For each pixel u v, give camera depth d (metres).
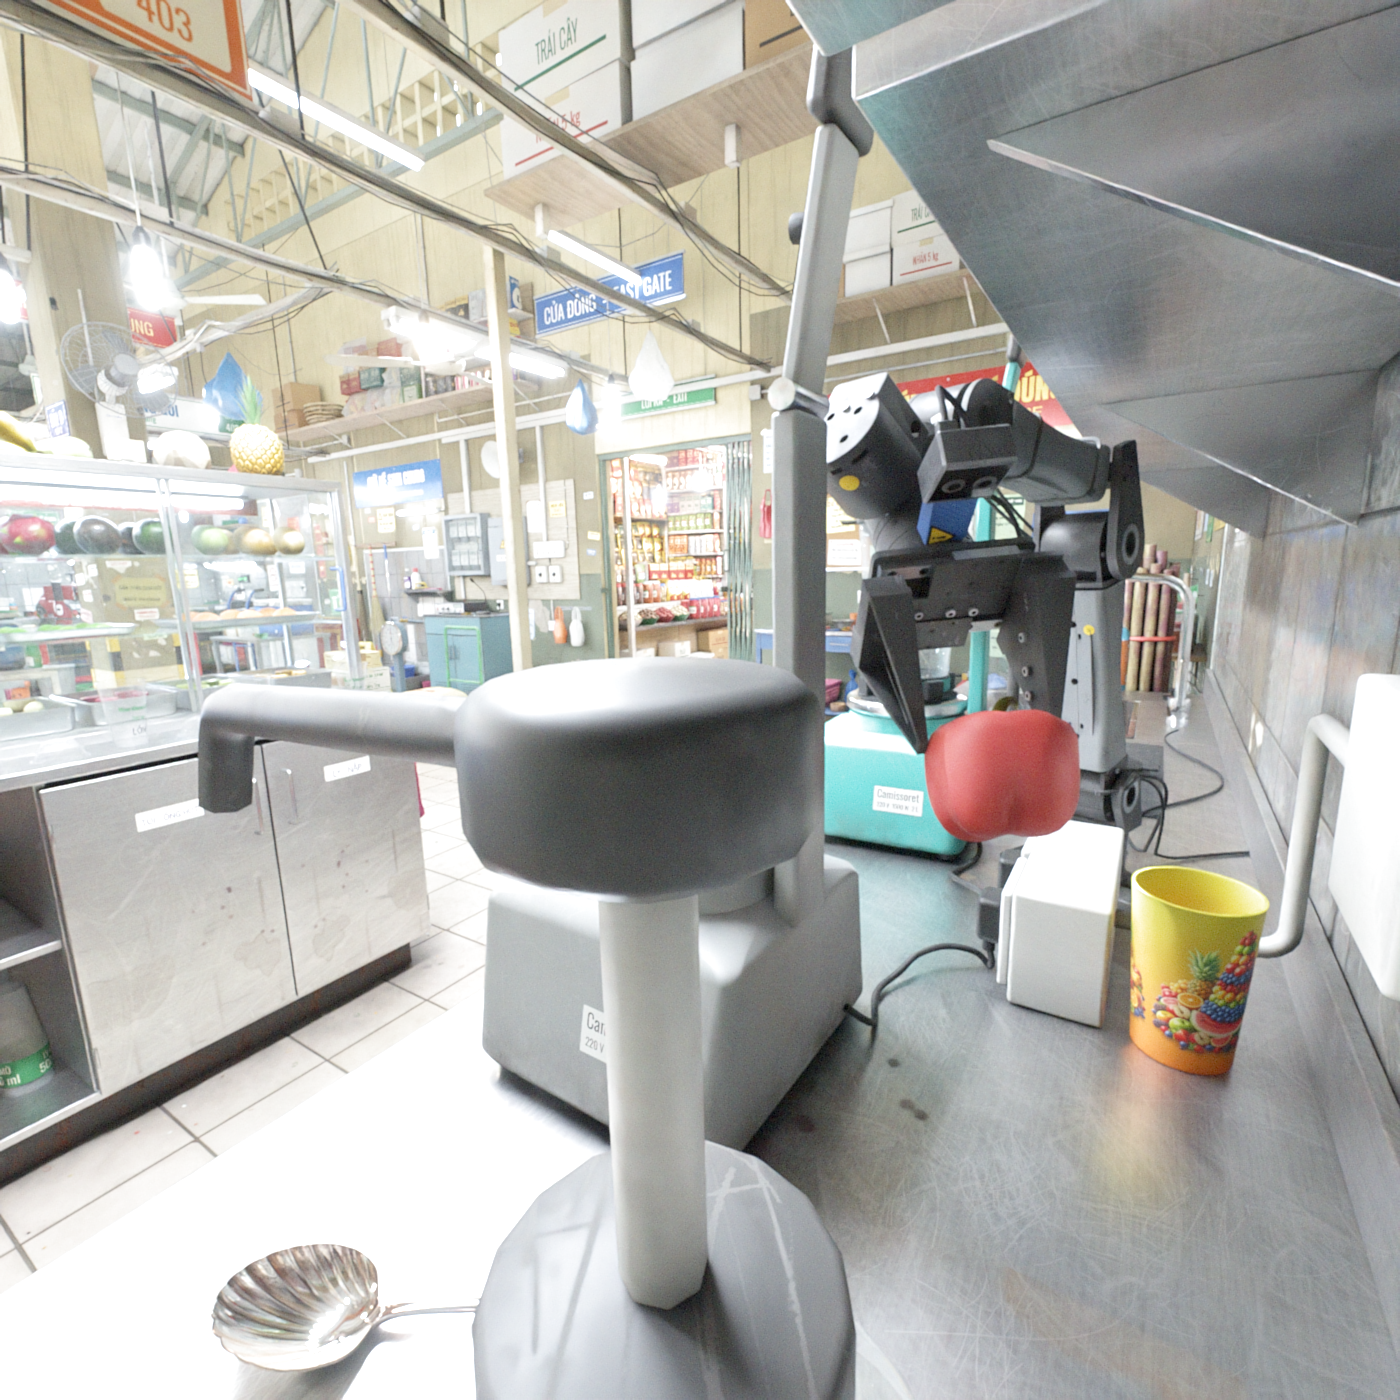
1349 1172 0.406
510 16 5.732
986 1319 0.344
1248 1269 0.365
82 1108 1.542
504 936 0.508
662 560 9.267
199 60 2.009
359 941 2.047
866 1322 0.344
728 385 5.237
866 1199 0.410
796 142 4.680
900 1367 0.324
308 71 7.158
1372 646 0.509
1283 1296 0.351
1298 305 0.402
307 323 7.862
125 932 1.567
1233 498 1.113
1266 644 0.992
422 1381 0.324
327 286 3.277
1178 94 0.208
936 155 0.245
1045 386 4.143
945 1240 0.384
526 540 6.559
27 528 1.566
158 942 1.622
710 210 5.084
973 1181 0.421
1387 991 0.290
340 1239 0.394
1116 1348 0.330
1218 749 1.342
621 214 5.483
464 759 0.059
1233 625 1.440
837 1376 0.069
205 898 1.697
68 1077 1.613
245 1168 0.444
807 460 0.414
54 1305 0.362
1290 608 0.838
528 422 6.292
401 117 6.585
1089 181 0.226
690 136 2.395
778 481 0.412
